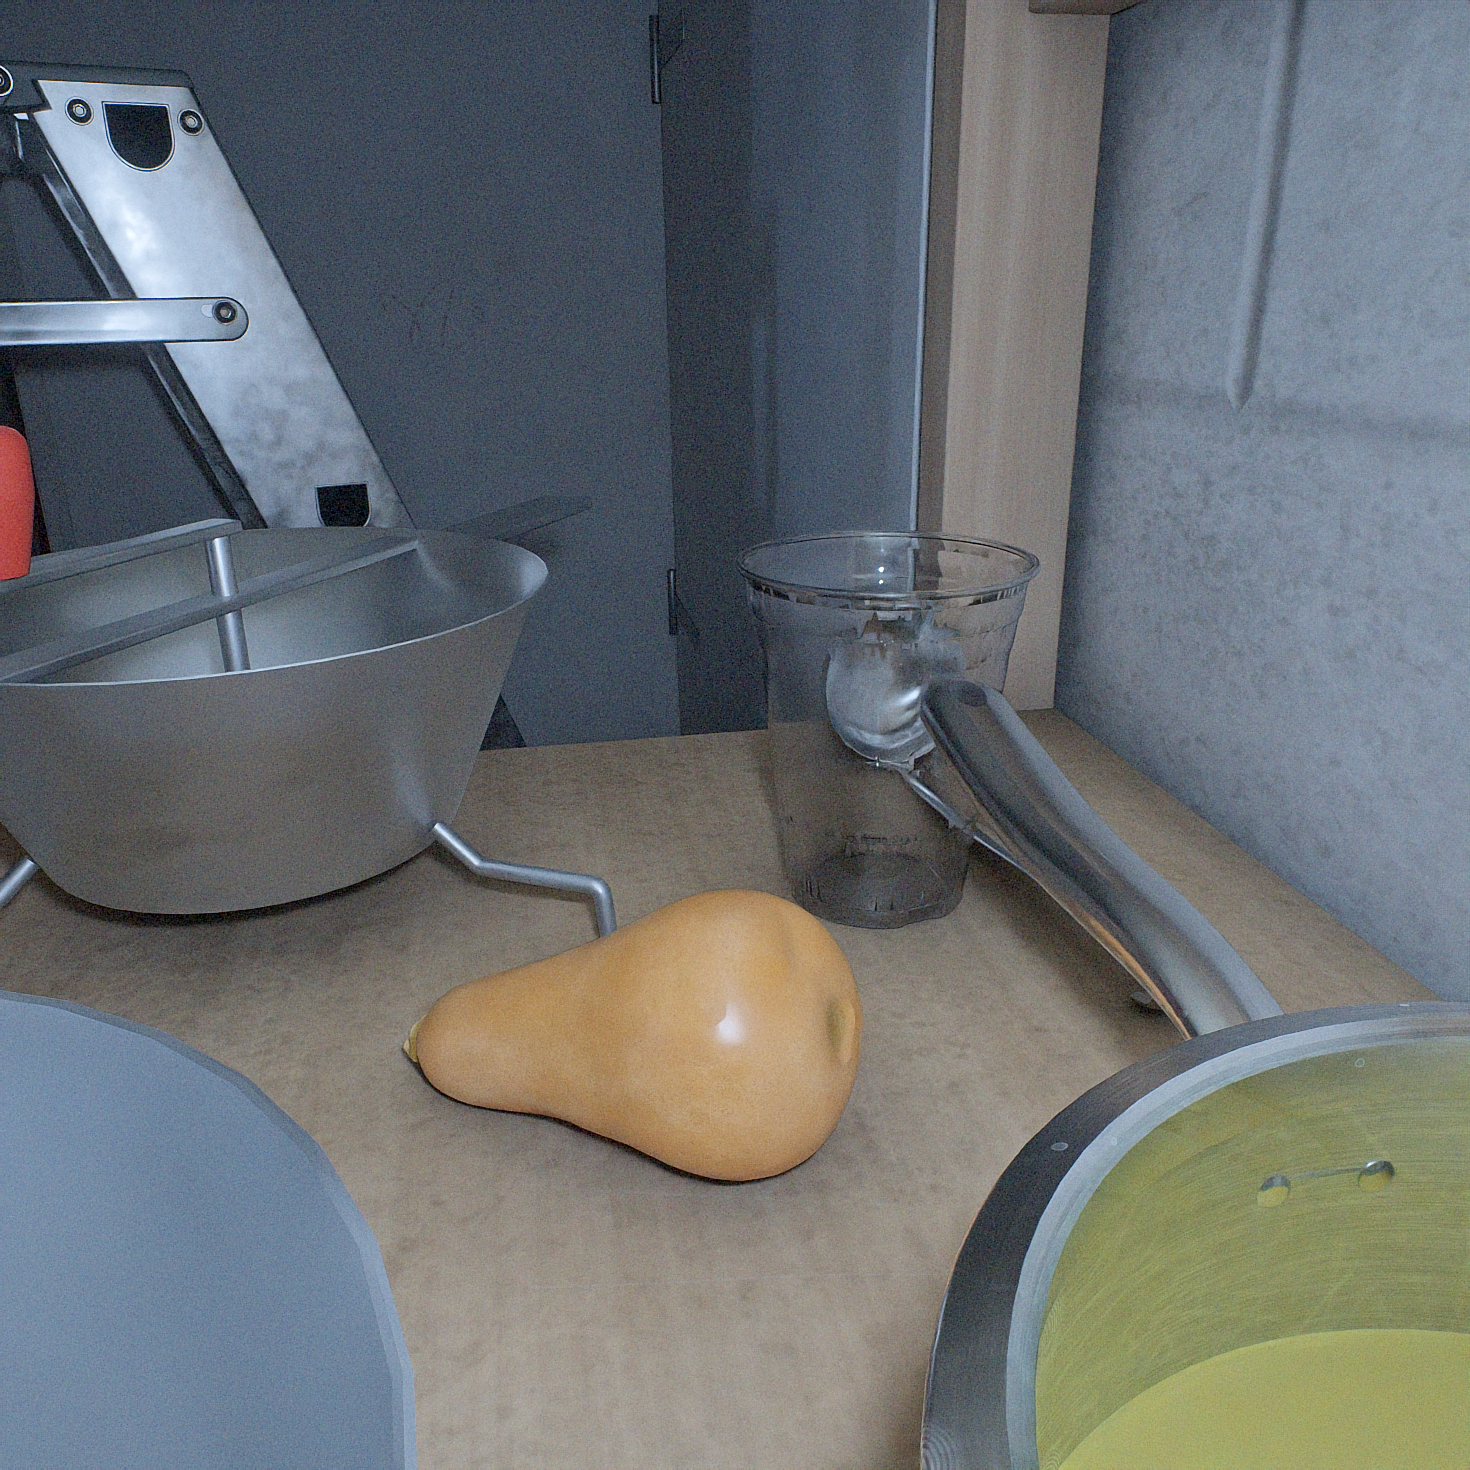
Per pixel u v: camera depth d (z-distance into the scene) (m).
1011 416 0.564
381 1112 0.322
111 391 1.503
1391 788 0.396
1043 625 0.603
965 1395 0.122
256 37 1.403
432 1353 0.249
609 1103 0.280
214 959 0.398
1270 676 0.455
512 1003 0.304
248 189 1.454
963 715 0.321
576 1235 0.280
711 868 0.454
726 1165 0.272
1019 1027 0.355
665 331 1.592
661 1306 0.260
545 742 1.756
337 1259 0.145
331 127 1.447
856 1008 0.295
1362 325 0.393
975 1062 0.339
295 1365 0.155
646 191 1.531
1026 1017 0.359
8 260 1.436
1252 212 0.445
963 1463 0.115
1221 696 0.489
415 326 1.537
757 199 0.967
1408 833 0.390
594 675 1.735
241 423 0.781
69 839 0.342
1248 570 0.464
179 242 0.735
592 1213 0.286
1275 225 0.433
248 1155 0.166
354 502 0.872
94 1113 0.186
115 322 0.729
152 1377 0.182
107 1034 0.184
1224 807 0.492
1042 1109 0.319
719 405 1.208
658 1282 0.266
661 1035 0.268
